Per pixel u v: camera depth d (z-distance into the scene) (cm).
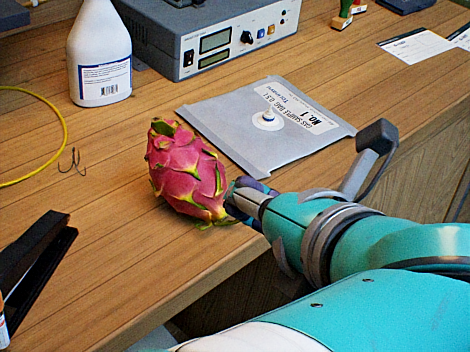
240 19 90.5
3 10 69.6
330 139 79.7
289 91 87.5
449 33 109.7
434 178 112.8
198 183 63.1
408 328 21.2
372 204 95.1
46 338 54.1
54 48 91.5
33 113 78.8
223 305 123.9
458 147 113.8
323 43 101.7
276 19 96.9
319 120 82.2
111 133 77.3
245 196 44.5
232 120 80.2
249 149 76.1
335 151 79.4
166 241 64.3
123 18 89.7
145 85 86.5
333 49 100.5
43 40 92.9
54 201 67.1
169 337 129.9
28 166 71.0
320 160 77.6
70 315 56.1
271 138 78.3
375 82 93.9
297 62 96.0
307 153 77.4
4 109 78.7
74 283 58.9
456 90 94.6
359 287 22.7
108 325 55.7
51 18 96.3
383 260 29.7
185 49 85.1
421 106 90.0
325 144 79.0
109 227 65.0
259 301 114.1
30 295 56.3
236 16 89.5
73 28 75.6
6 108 79.0
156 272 61.0
